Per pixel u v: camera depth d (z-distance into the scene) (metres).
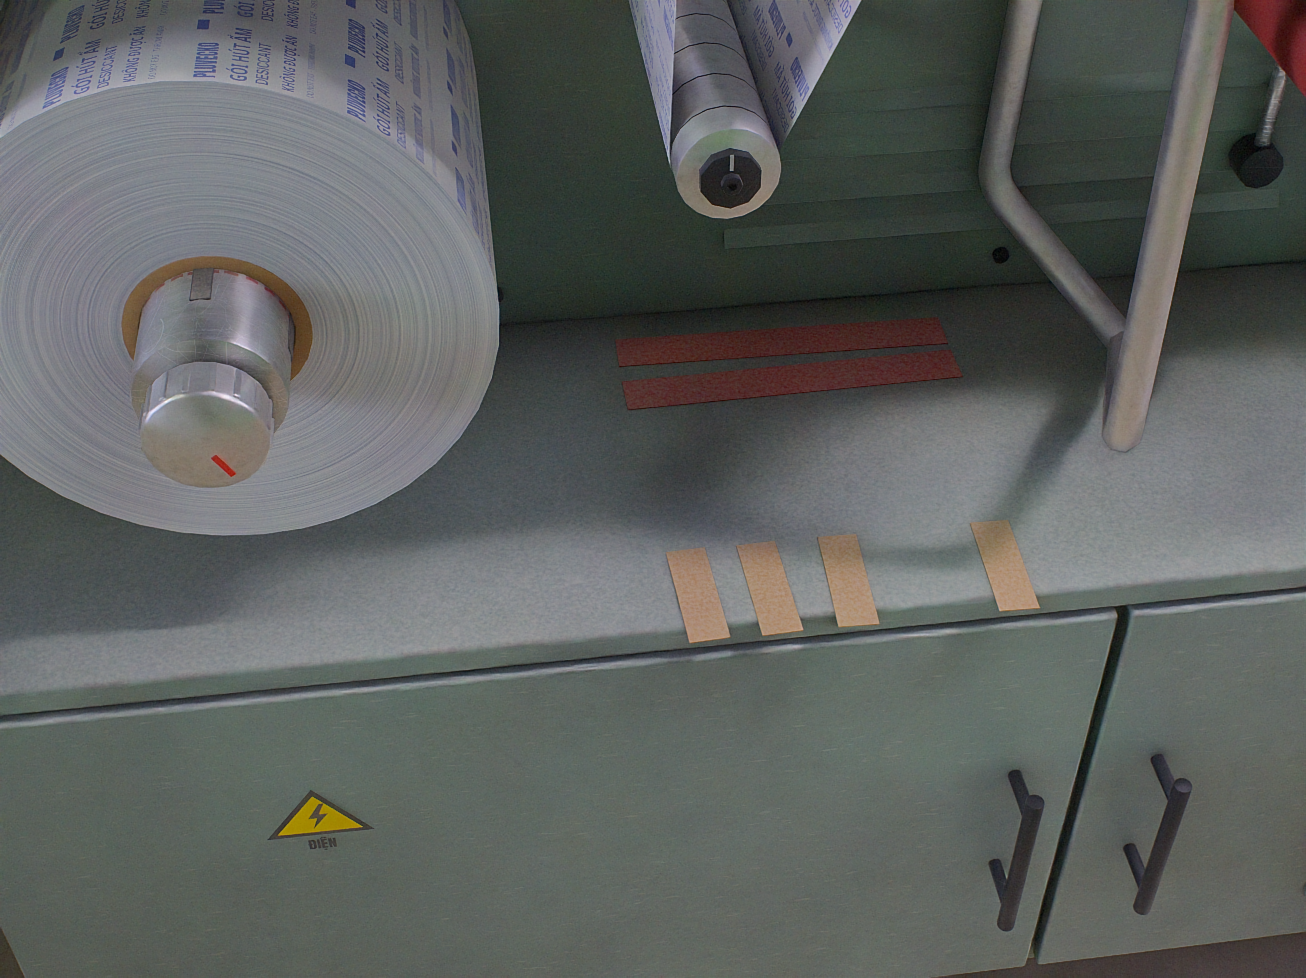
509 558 1.027
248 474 0.786
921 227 1.181
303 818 1.052
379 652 0.971
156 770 1.005
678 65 0.823
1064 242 1.211
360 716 0.995
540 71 1.066
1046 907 1.251
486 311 0.848
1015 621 1.021
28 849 1.039
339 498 0.920
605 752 1.047
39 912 1.083
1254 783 1.162
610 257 1.169
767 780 1.088
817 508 1.059
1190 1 0.783
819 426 1.117
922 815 1.136
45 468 0.879
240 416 0.762
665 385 1.147
